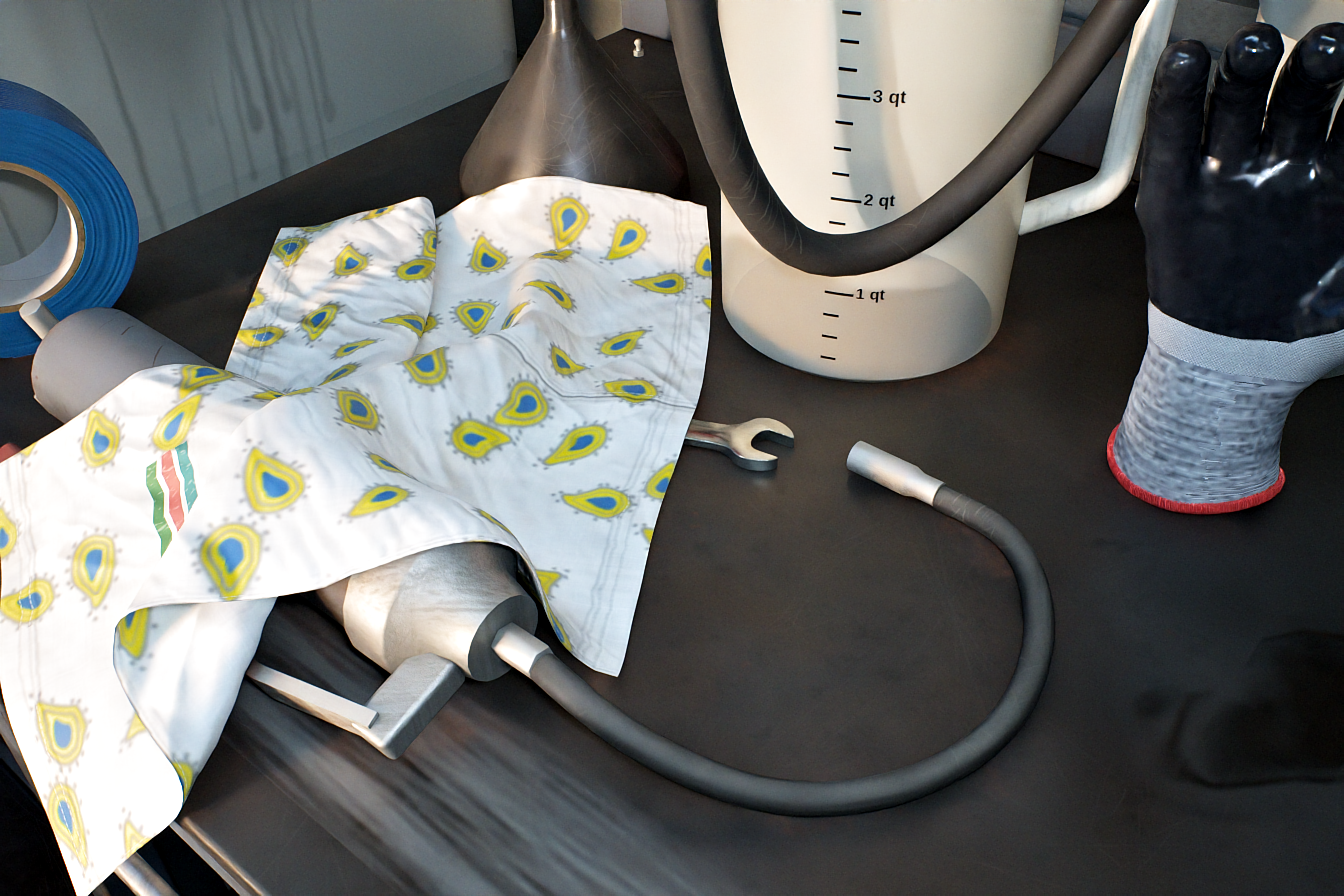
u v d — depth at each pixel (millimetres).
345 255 727
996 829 434
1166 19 565
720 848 430
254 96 880
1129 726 467
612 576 531
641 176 750
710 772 428
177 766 434
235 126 878
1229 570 530
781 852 428
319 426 499
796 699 480
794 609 517
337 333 658
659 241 734
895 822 437
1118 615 511
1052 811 439
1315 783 446
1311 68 418
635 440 596
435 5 972
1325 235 486
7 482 553
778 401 628
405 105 989
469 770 457
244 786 453
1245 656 493
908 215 557
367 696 485
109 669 484
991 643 501
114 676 481
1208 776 450
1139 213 507
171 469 515
